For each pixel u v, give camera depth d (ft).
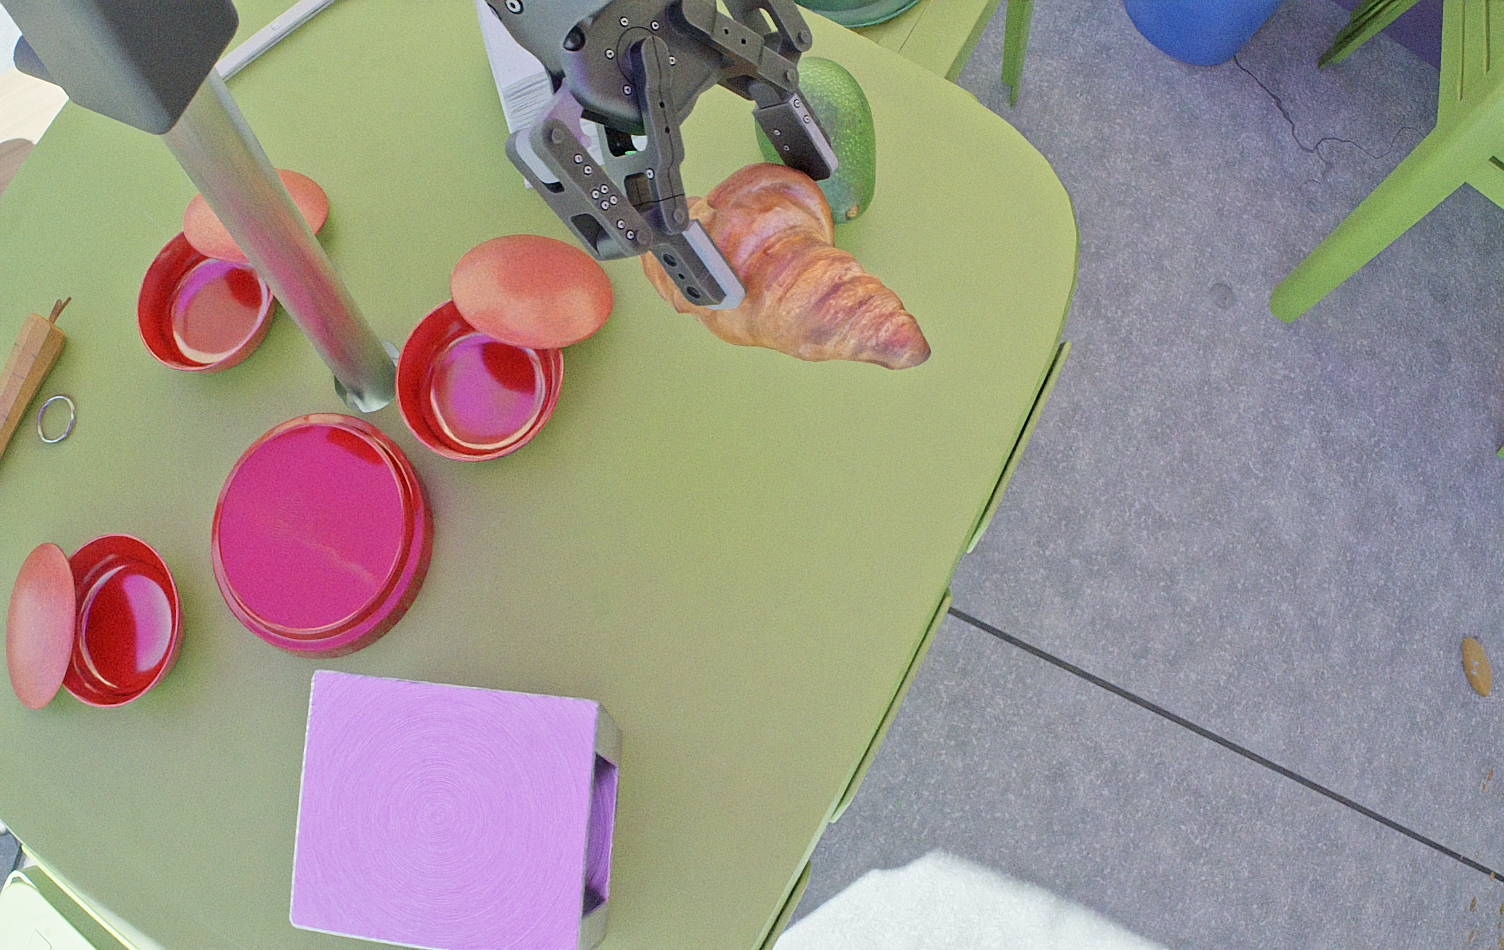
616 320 2.185
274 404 2.136
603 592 2.068
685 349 2.174
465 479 2.110
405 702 1.545
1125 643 4.427
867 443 2.140
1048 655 4.412
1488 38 3.261
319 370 2.155
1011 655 4.409
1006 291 2.221
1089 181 4.887
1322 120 5.029
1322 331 4.760
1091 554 4.505
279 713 2.005
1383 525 4.562
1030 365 2.182
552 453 2.124
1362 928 4.169
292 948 1.910
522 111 2.009
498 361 2.146
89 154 2.266
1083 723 4.354
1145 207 4.867
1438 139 3.429
